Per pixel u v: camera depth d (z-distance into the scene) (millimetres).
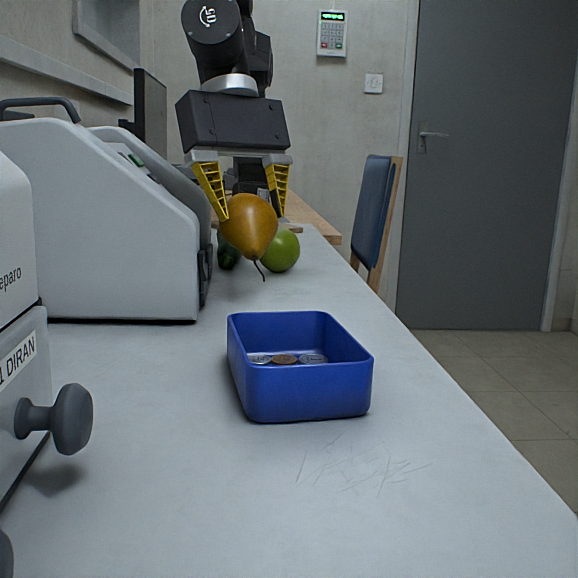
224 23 548
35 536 249
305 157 2818
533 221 2996
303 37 2683
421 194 2912
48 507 270
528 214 2984
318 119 2779
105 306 533
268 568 237
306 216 1723
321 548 250
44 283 523
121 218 515
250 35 765
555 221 3007
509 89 2822
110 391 399
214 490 290
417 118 2819
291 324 471
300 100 2751
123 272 527
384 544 254
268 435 348
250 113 617
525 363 2649
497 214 2970
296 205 2037
